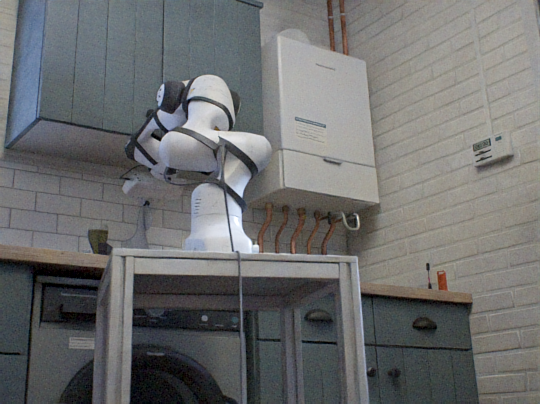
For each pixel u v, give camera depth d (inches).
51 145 101.77
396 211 121.50
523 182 102.84
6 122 103.84
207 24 111.83
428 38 123.12
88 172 108.06
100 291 70.32
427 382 97.65
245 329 87.25
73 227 103.84
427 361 98.81
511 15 109.93
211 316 85.40
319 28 143.37
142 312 81.08
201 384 80.42
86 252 80.25
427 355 99.21
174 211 113.30
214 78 78.40
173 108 81.08
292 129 115.26
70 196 105.14
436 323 101.85
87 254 77.34
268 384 84.97
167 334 82.10
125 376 55.07
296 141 114.92
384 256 121.84
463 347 103.12
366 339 94.54
